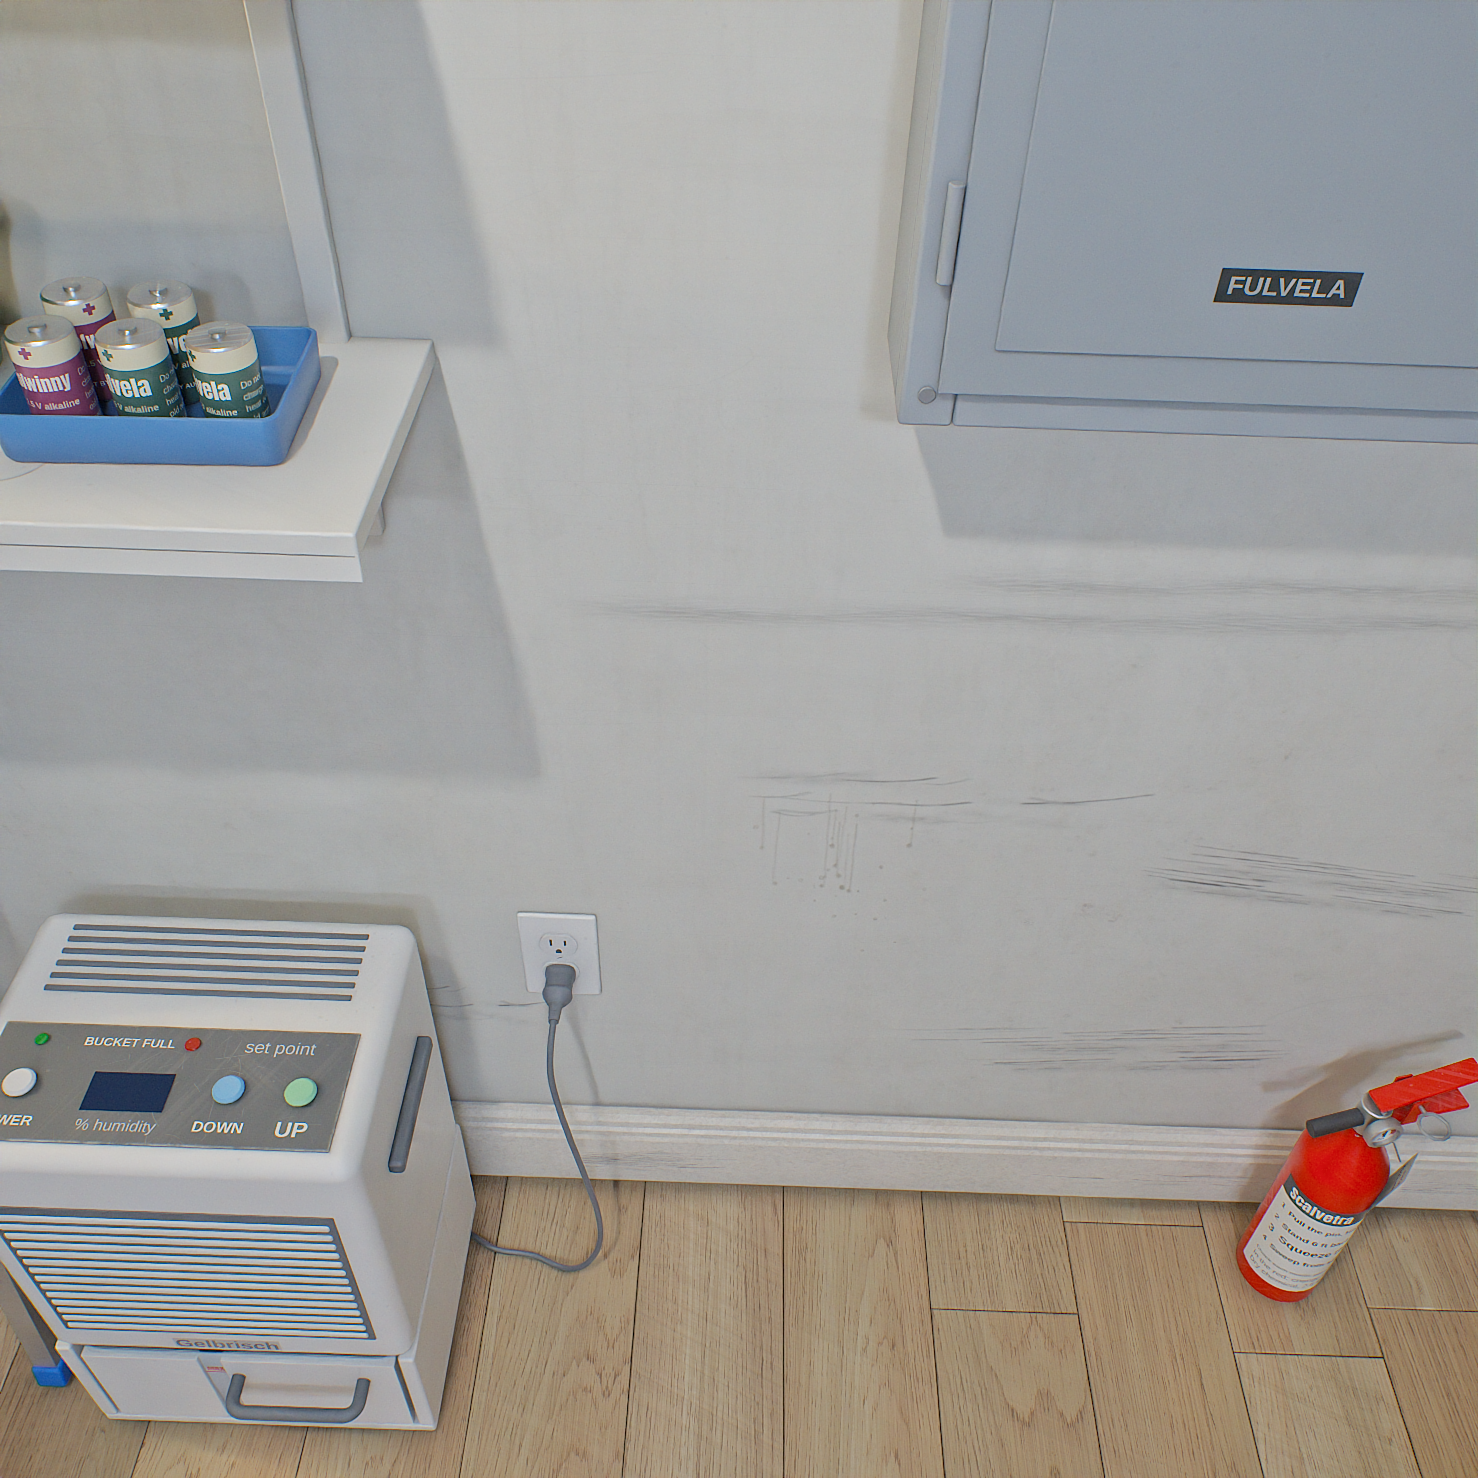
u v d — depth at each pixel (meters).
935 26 0.638
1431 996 1.246
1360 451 0.864
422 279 0.801
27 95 0.736
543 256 0.790
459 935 1.221
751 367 0.835
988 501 0.896
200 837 1.140
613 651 0.991
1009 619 0.962
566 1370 1.331
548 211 0.772
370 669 1.009
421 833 1.130
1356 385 0.713
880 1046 1.322
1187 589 0.940
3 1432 1.276
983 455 0.872
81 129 0.747
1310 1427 1.309
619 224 0.776
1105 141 0.630
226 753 1.072
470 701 1.028
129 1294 1.086
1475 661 0.977
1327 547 0.914
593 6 0.699
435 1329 1.249
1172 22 0.595
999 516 0.904
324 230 0.771
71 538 0.678
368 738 1.057
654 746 1.055
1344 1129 1.219
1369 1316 1.390
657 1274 1.404
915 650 0.983
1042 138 0.630
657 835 1.124
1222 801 1.081
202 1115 0.978
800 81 0.721
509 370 0.840
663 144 0.745
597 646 0.988
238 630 0.987
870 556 0.928
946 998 1.266
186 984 1.064
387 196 0.768
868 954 1.224
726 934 1.210
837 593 0.950
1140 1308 1.391
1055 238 0.662
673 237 0.780
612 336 0.823
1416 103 0.616
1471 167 0.634
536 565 0.940
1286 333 0.692
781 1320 1.372
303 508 0.688
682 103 0.730
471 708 1.033
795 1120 1.407
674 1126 1.413
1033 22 0.599
